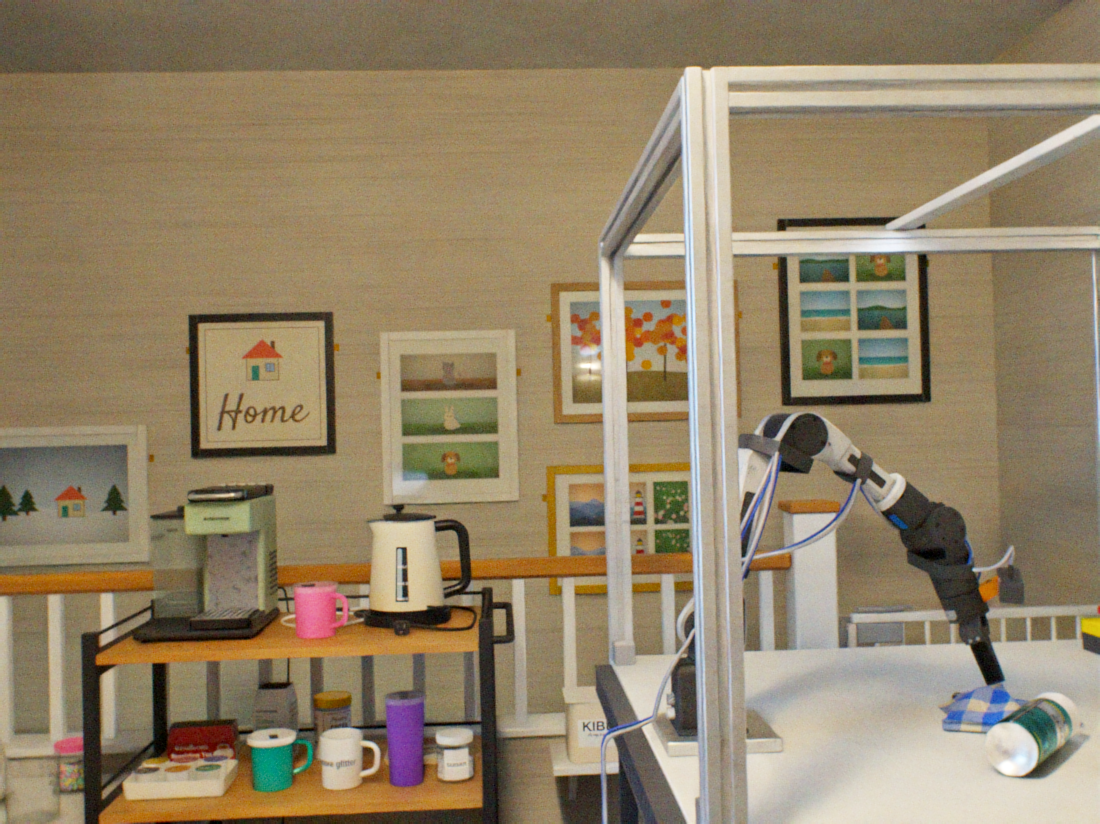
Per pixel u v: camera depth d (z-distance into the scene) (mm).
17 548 3523
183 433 3567
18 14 3066
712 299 1062
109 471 3543
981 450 3710
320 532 3586
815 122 3699
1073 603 3244
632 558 2581
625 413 1958
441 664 3600
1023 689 1672
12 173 3553
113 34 3236
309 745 2179
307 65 3552
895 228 1984
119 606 3547
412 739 2129
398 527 2248
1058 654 1911
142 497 3535
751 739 1384
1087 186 3111
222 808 2033
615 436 1965
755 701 1642
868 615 2591
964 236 1997
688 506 3642
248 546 2250
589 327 3635
